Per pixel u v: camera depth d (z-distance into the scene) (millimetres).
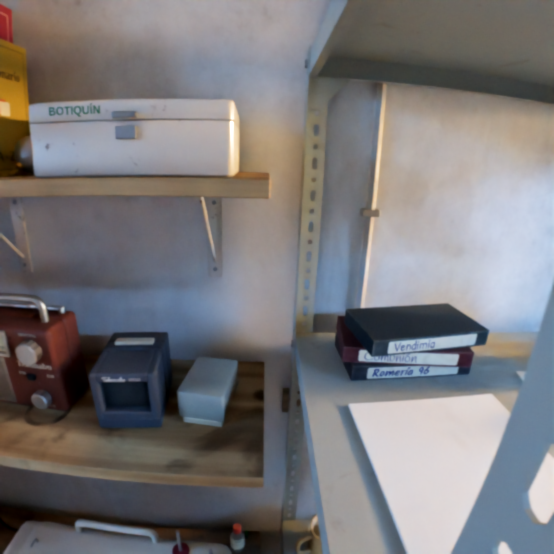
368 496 313
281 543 785
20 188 369
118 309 639
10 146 457
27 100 483
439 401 444
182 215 587
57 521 776
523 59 402
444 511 289
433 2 285
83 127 367
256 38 503
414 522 280
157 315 644
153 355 502
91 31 490
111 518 828
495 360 548
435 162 567
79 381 534
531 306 656
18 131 471
